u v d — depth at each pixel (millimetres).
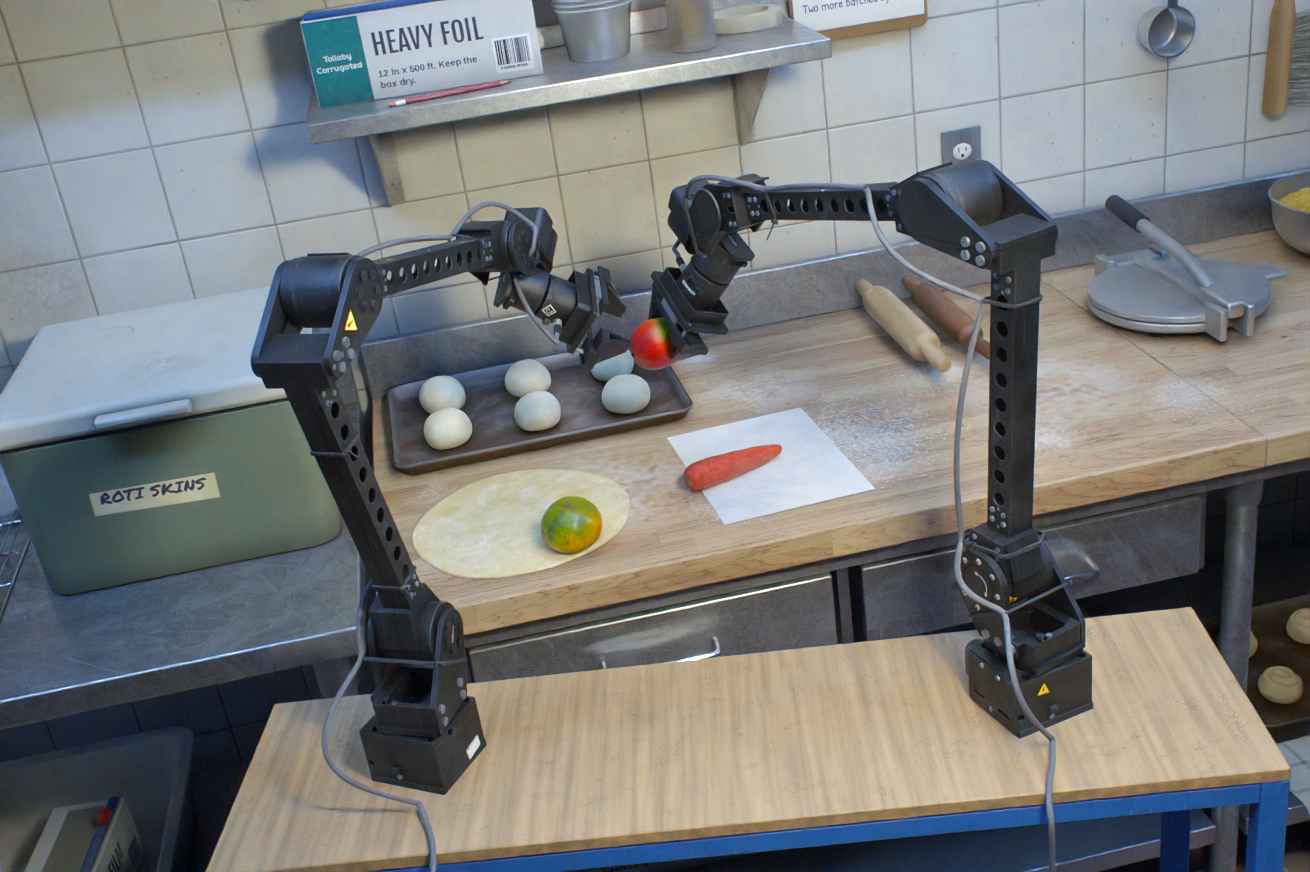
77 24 2117
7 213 2208
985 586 1482
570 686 1683
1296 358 2114
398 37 2011
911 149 2445
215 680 1755
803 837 1443
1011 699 1482
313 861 1461
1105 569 1965
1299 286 2358
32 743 2592
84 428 1826
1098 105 2476
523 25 2031
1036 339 1374
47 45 2121
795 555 1840
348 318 1319
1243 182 2565
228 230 2282
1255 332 2216
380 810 1521
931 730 1526
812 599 1894
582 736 1593
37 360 2007
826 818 1431
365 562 1462
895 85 2393
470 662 1926
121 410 1825
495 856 1451
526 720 1633
